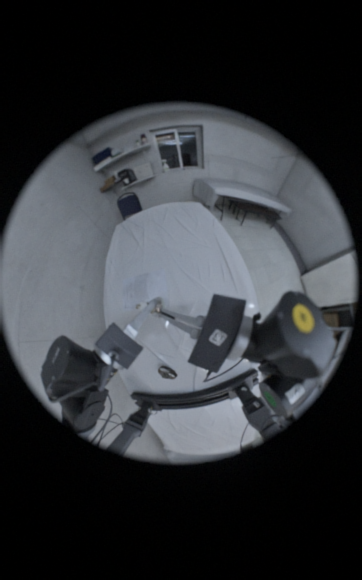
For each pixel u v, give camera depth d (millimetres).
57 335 177
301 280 740
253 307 305
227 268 392
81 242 511
